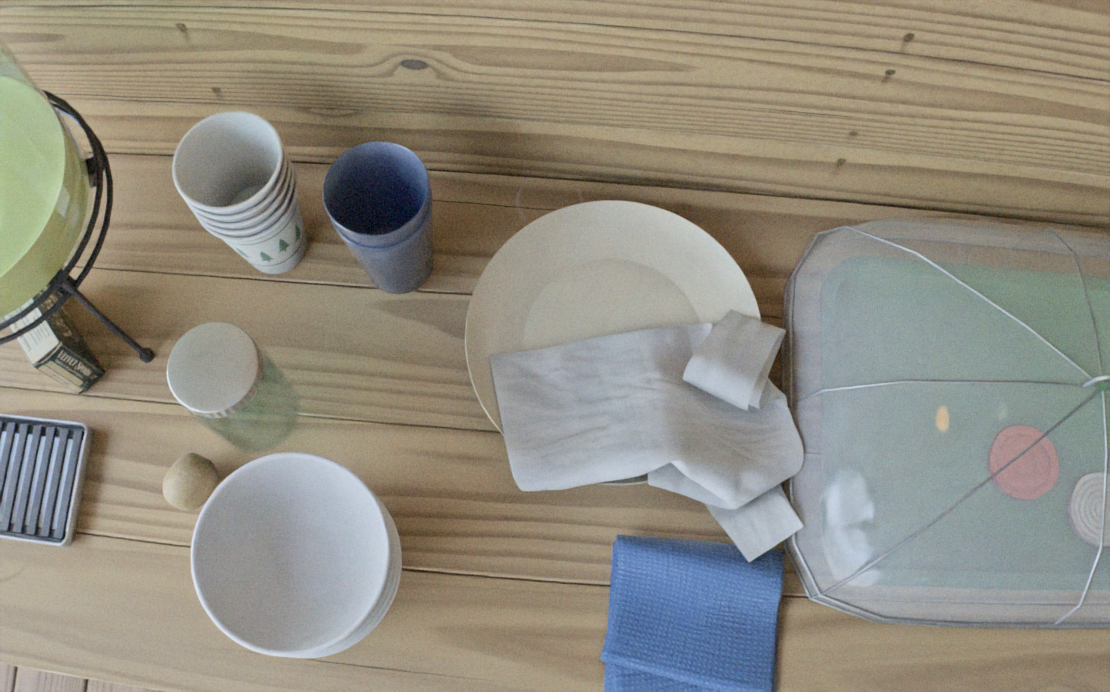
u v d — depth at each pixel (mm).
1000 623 766
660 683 776
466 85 800
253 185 853
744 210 926
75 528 808
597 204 893
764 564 788
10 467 827
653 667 778
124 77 812
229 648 783
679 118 824
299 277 896
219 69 796
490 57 760
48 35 754
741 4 676
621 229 892
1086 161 822
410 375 866
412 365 869
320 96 828
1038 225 927
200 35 750
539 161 912
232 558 723
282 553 746
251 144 802
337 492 737
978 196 902
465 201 924
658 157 888
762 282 901
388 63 776
